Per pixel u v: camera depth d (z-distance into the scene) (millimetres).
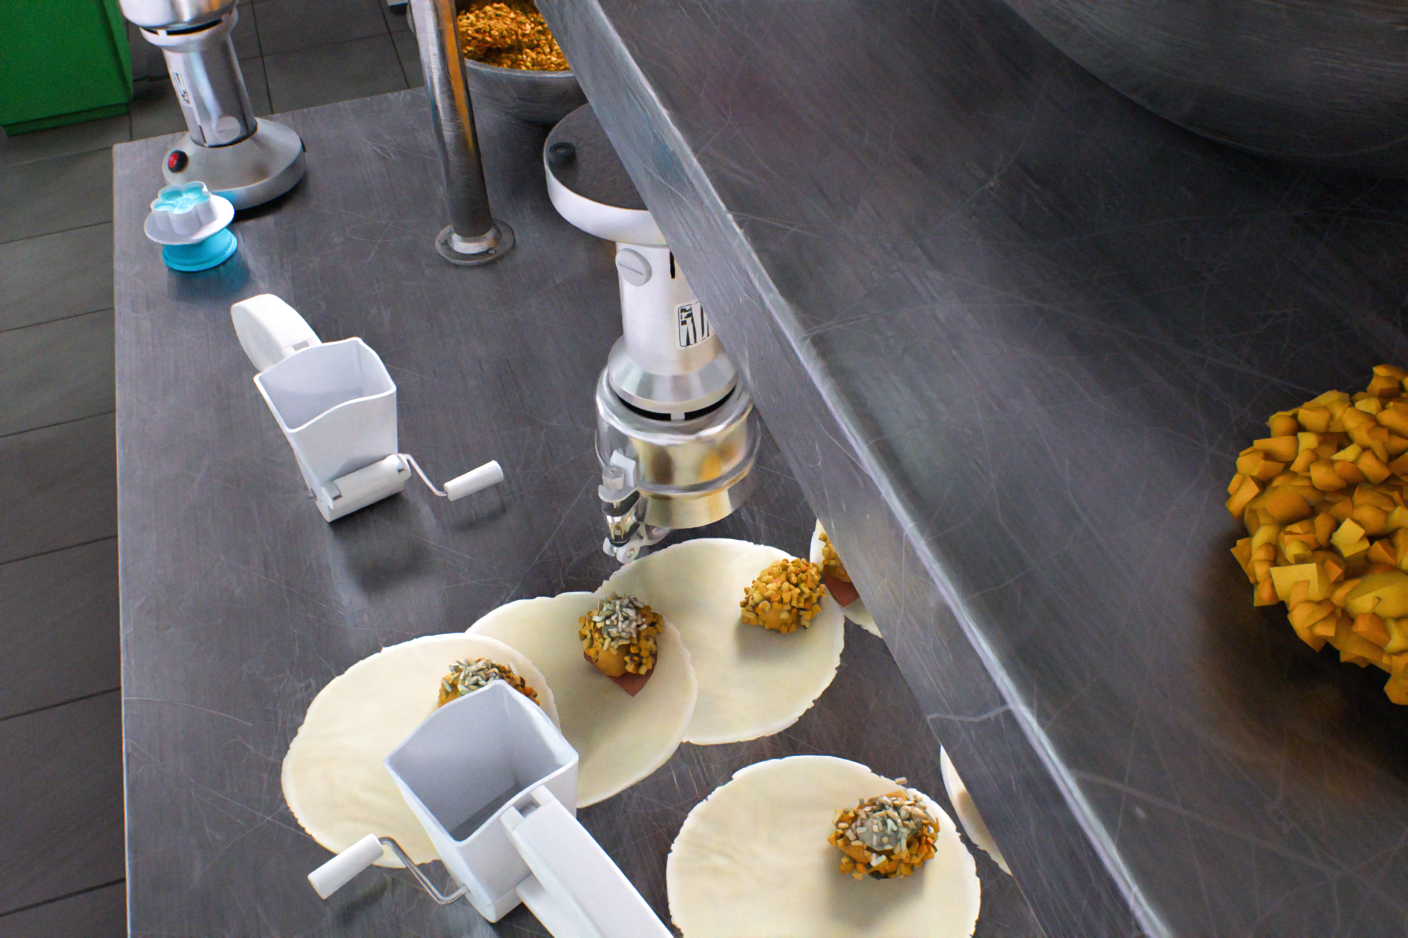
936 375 215
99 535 1986
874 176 258
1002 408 209
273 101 2917
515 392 943
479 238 1056
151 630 797
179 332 1005
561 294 1024
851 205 251
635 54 297
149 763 729
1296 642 175
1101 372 215
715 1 315
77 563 1947
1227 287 230
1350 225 242
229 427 926
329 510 828
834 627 782
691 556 826
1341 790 159
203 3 1003
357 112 1235
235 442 914
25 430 2162
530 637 784
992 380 214
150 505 873
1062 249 239
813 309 229
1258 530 169
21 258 2514
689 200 270
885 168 260
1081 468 199
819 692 750
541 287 1031
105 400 2209
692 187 265
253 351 944
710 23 306
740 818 694
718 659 768
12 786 1675
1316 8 181
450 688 732
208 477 890
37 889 1571
